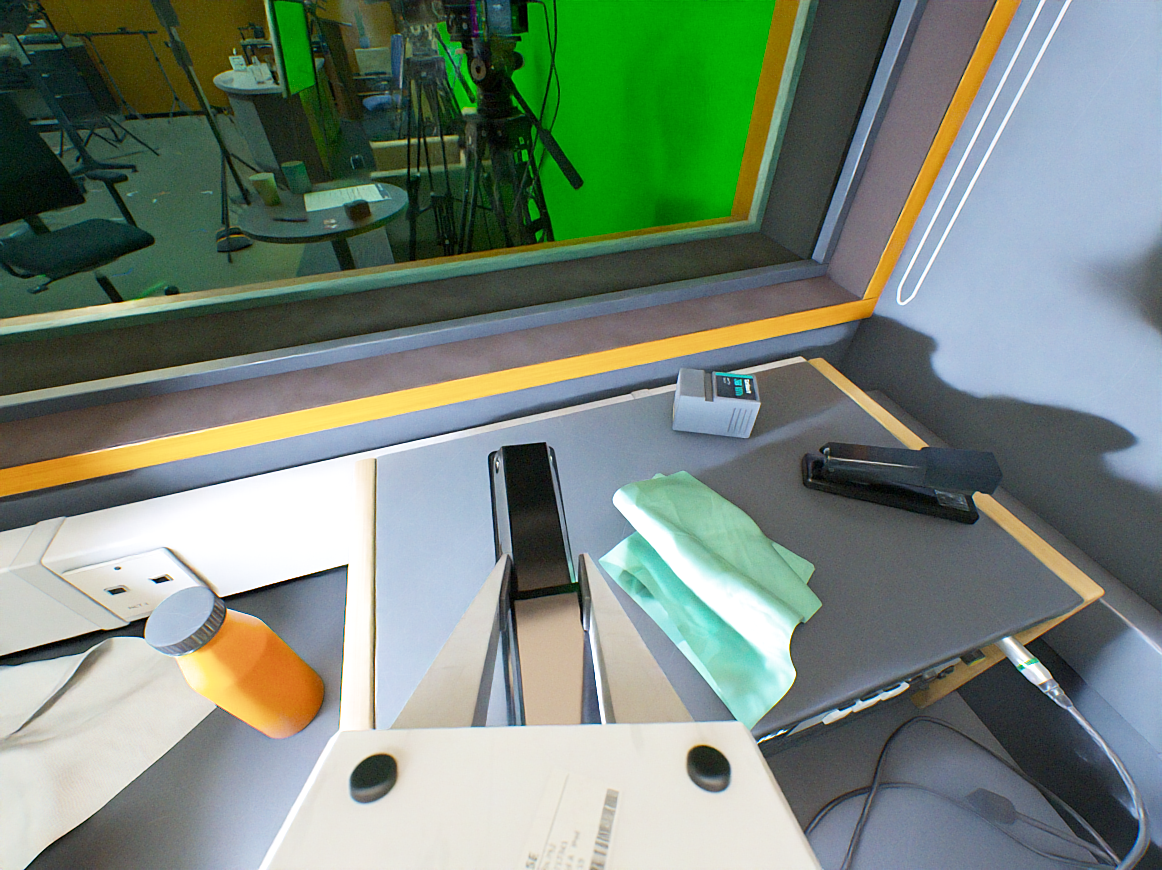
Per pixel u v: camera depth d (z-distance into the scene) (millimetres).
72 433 430
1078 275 408
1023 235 440
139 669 528
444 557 355
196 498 459
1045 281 431
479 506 390
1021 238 442
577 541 363
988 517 373
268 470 500
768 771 64
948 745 463
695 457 426
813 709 277
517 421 532
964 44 427
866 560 347
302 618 569
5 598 424
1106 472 417
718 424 430
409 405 486
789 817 57
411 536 369
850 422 456
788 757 458
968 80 439
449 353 515
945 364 535
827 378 509
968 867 399
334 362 505
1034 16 385
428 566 350
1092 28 369
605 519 378
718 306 580
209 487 469
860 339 640
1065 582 333
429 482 410
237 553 474
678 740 68
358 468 423
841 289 606
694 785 61
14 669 517
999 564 343
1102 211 385
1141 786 440
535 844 53
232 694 393
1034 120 415
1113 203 378
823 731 457
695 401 418
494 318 535
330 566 530
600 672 124
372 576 345
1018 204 439
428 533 371
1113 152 372
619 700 103
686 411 427
